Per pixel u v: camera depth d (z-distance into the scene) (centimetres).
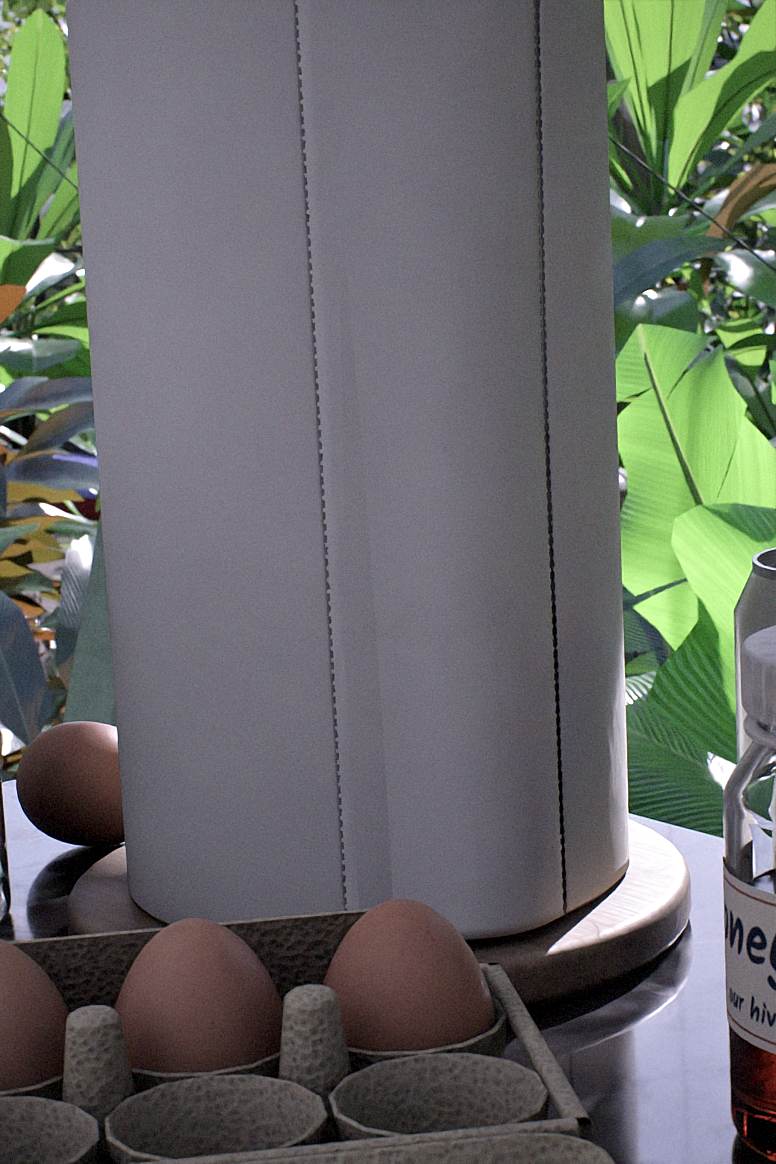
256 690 67.9
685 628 205.9
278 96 64.5
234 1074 56.4
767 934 55.9
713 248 368.9
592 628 70.7
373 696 67.3
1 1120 55.3
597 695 71.2
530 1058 56.2
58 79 565.4
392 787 67.8
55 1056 56.7
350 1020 57.5
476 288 65.7
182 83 65.4
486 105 65.4
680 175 412.9
